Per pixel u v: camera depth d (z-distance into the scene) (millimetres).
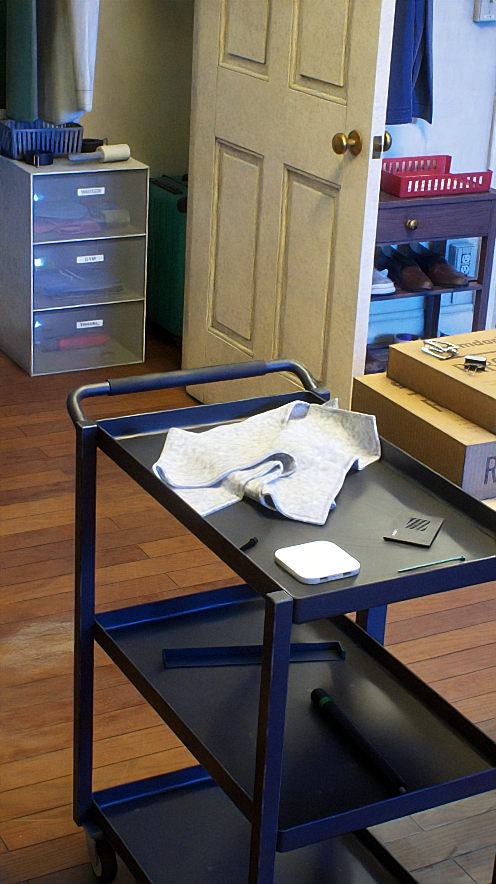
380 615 2638
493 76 4917
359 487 2206
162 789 2635
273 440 2282
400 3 4523
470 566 1923
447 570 1906
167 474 2151
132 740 2969
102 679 3173
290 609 1804
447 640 3401
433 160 4866
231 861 2467
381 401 2444
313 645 2421
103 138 5177
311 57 3883
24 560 3661
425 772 2129
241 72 4190
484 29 4834
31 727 2993
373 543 2034
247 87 4169
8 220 4849
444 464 2311
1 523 3845
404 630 3434
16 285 4868
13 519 3870
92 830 2531
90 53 4434
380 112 3687
